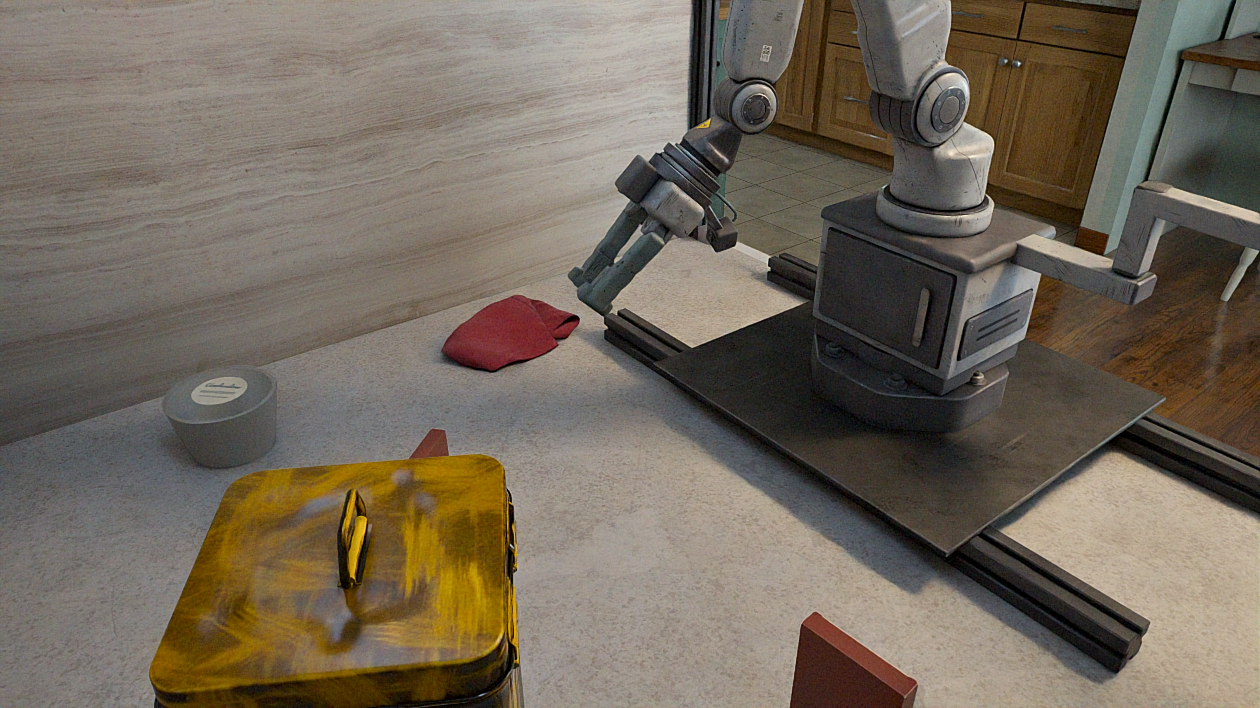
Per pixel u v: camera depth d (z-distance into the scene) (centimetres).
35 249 99.1
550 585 85.5
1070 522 93.6
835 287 103.8
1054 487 98.7
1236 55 301.3
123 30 96.0
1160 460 101.6
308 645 45.7
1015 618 81.9
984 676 76.2
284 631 46.5
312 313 122.9
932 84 85.2
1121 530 92.5
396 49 115.3
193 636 46.2
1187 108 324.2
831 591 84.9
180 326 112.4
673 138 151.1
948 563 87.8
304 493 56.4
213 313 114.4
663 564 88.0
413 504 55.7
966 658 77.9
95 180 100.0
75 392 107.8
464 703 45.9
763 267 150.2
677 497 97.1
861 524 93.3
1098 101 335.7
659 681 75.7
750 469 101.5
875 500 89.4
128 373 110.8
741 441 106.2
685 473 100.8
